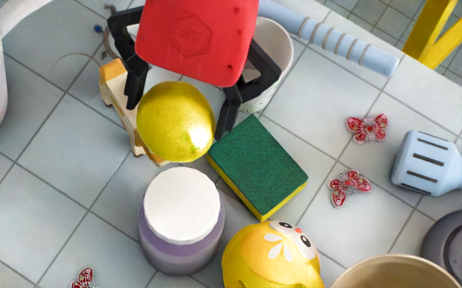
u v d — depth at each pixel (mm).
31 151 1185
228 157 1151
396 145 1189
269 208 1134
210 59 911
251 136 1157
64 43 1223
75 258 1149
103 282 1142
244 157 1150
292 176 1142
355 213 1166
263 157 1150
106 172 1178
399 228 1162
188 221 1032
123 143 1188
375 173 1180
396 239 1158
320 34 1167
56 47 1221
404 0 1938
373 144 1190
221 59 909
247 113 1199
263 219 1153
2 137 1189
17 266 1146
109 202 1168
